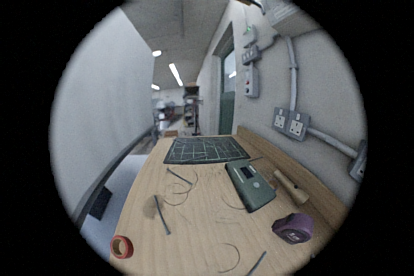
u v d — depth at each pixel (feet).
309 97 0.318
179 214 0.379
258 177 0.580
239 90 1.657
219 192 0.587
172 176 0.718
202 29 1.755
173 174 0.745
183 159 0.976
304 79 0.293
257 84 1.023
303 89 0.355
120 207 0.901
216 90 4.290
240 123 1.844
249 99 1.389
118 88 0.833
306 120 0.367
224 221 0.346
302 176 0.391
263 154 1.054
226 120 3.987
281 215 0.261
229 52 2.314
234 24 0.696
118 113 1.025
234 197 0.530
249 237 0.203
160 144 1.311
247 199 0.419
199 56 4.991
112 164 0.807
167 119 13.760
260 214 0.340
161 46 2.645
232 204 0.471
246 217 0.348
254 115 1.334
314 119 0.319
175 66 6.540
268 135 1.049
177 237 0.217
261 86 0.993
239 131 1.737
